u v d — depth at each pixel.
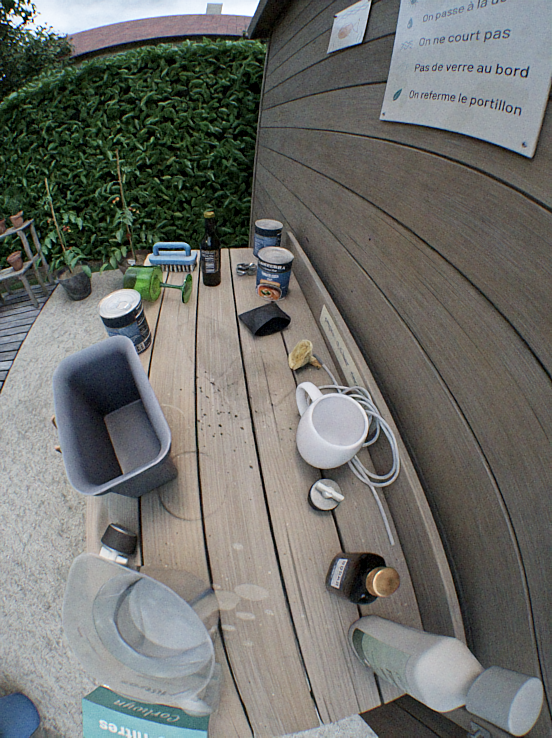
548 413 0.148
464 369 0.257
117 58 0.759
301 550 0.298
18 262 1.334
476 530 0.214
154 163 1.691
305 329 0.594
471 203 0.204
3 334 1.418
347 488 0.365
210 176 1.894
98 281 1.972
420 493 0.294
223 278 0.700
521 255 0.162
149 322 0.555
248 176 2.056
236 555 0.285
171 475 0.322
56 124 1.032
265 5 0.370
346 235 0.501
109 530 0.243
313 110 0.528
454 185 0.218
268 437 0.411
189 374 0.474
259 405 0.449
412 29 0.121
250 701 0.126
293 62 0.562
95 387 0.344
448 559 0.248
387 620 0.193
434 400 0.309
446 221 0.247
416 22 0.105
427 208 0.272
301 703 0.126
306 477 0.373
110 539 0.233
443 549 0.239
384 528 0.324
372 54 0.232
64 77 0.673
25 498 0.781
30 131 0.926
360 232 0.447
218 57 1.070
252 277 0.718
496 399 0.212
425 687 0.062
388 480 0.356
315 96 0.493
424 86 0.181
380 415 0.379
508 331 0.193
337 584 0.228
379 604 0.243
